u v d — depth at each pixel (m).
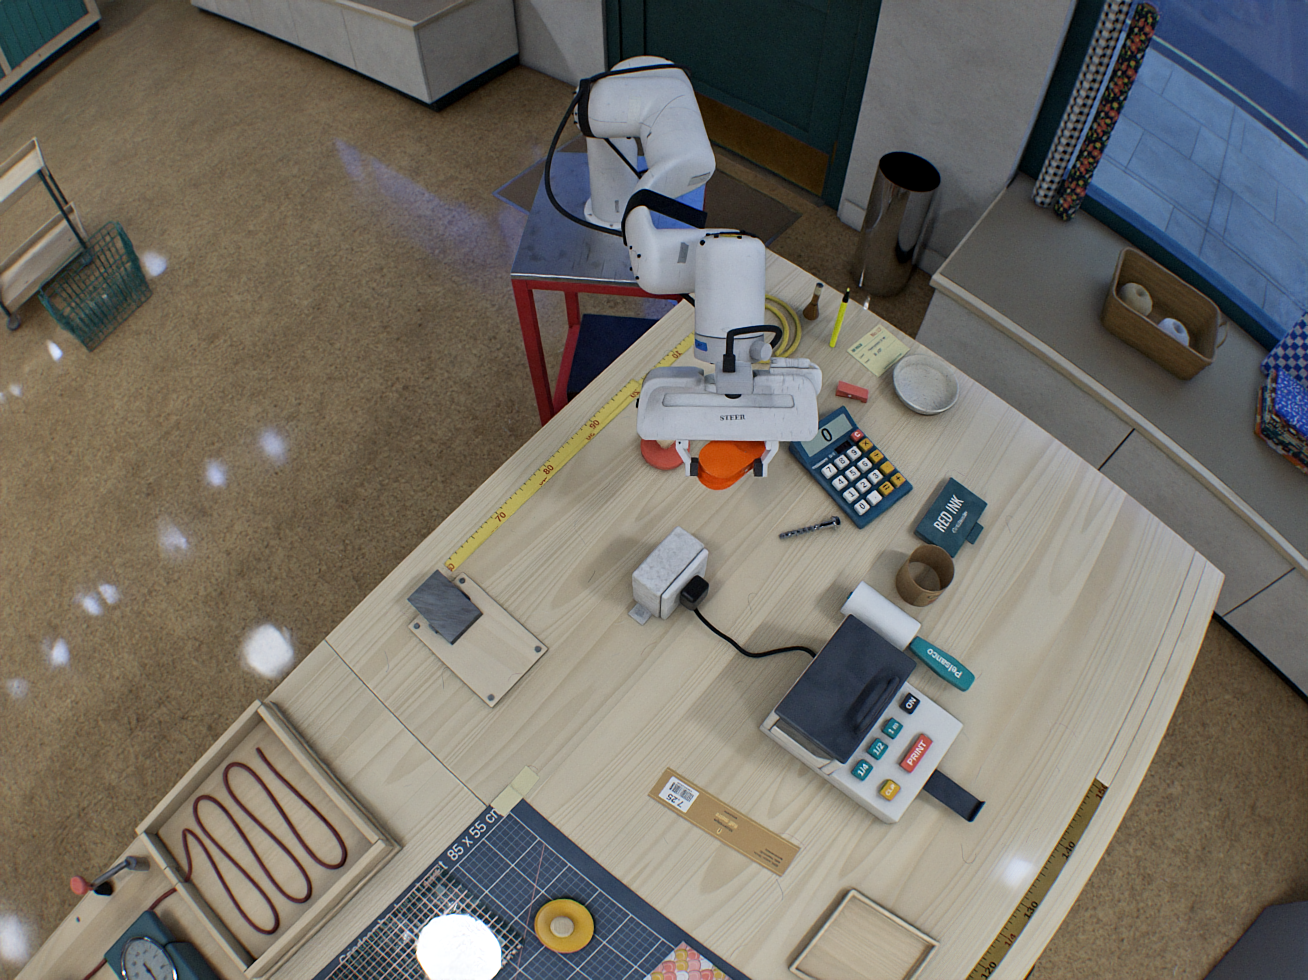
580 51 2.932
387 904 0.834
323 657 0.997
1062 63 1.754
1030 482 1.127
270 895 0.811
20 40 3.569
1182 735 1.754
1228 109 3.478
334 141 2.994
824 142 2.521
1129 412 1.697
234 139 3.073
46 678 1.827
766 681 0.987
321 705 0.963
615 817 0.901
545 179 0.988
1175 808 1.649
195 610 1.968
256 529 2.098
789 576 1.059
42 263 2.595
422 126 3.009
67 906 1.474
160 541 2.072
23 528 2.081
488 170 2.838
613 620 1.030
